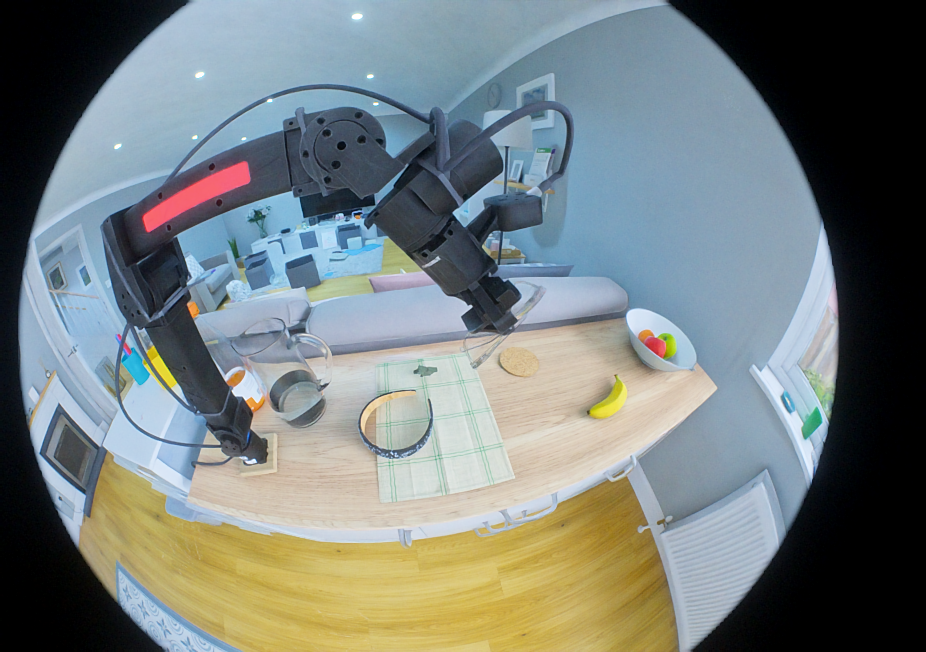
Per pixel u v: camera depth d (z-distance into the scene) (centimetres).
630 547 57.3
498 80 137.7
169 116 57.3
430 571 68.9
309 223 386.8
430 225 17.3
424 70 145.6
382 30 69.3
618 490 83.5
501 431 41.8
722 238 35.0
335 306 61.7
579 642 26.6
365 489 34.0
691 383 42.2
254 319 55.3
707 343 49.3
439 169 13.7
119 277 8.8
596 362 53.4
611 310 67.0
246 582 49.9
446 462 37.5
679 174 43.9
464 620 49.3
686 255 54.0
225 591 40.6
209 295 226.6
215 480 30.7
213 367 24.0
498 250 181.3
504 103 147.0
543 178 126.4
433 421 44.2
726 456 32.9
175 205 9.9
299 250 393.4
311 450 39.2
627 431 37.1
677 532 38.4
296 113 9.6
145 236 9.6
